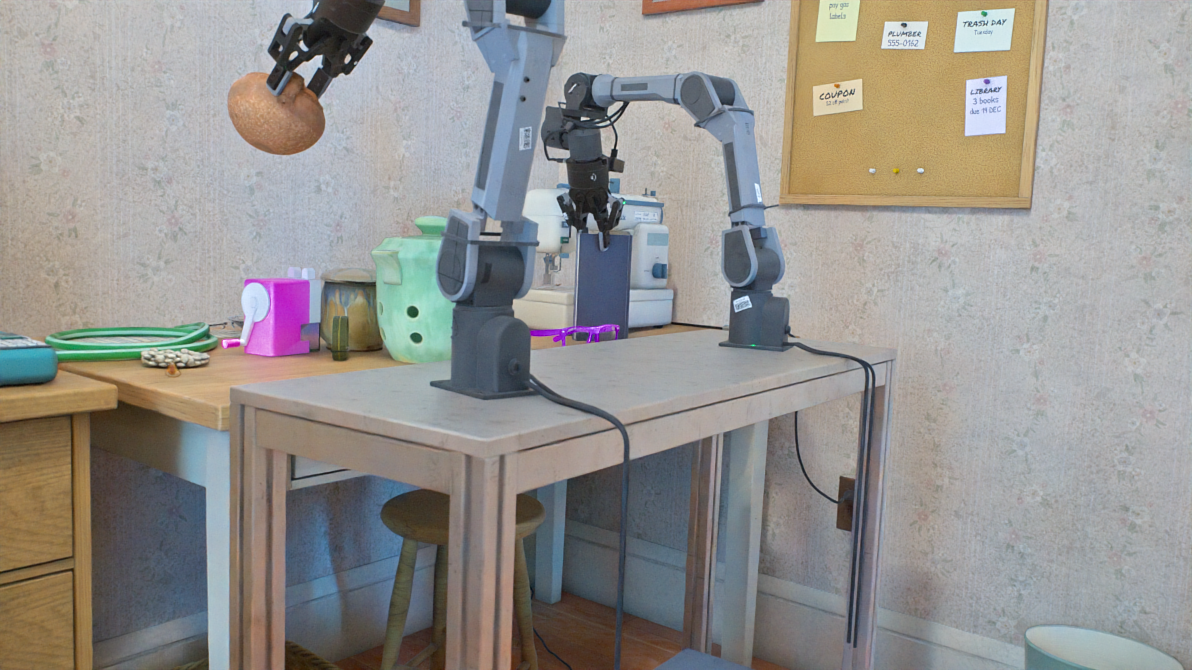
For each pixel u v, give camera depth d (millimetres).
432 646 1944
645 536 2469
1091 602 1829
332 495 2125
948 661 1984
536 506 1832
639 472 2469
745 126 1524
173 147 1781
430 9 2201
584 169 1768
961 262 1944
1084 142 1794
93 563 1743
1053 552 1866
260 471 987
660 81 1617
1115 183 1766
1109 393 1791
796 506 2200
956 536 1980
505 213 995
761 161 2207
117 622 1787
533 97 964
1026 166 1840
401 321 1457
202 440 1242
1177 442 1728
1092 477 1817
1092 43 1777
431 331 1456
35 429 1072
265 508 996
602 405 974
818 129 2103
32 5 1580
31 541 1080
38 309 1632
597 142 1767
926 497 2014
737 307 1516
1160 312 1733
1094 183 1787
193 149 1810
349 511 2164
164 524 1838
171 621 1863
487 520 809
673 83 1597
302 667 1807
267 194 1935
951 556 1988
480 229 997
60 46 1618
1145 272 1744
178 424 1277
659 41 2360
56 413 1067
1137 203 1746
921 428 2012
